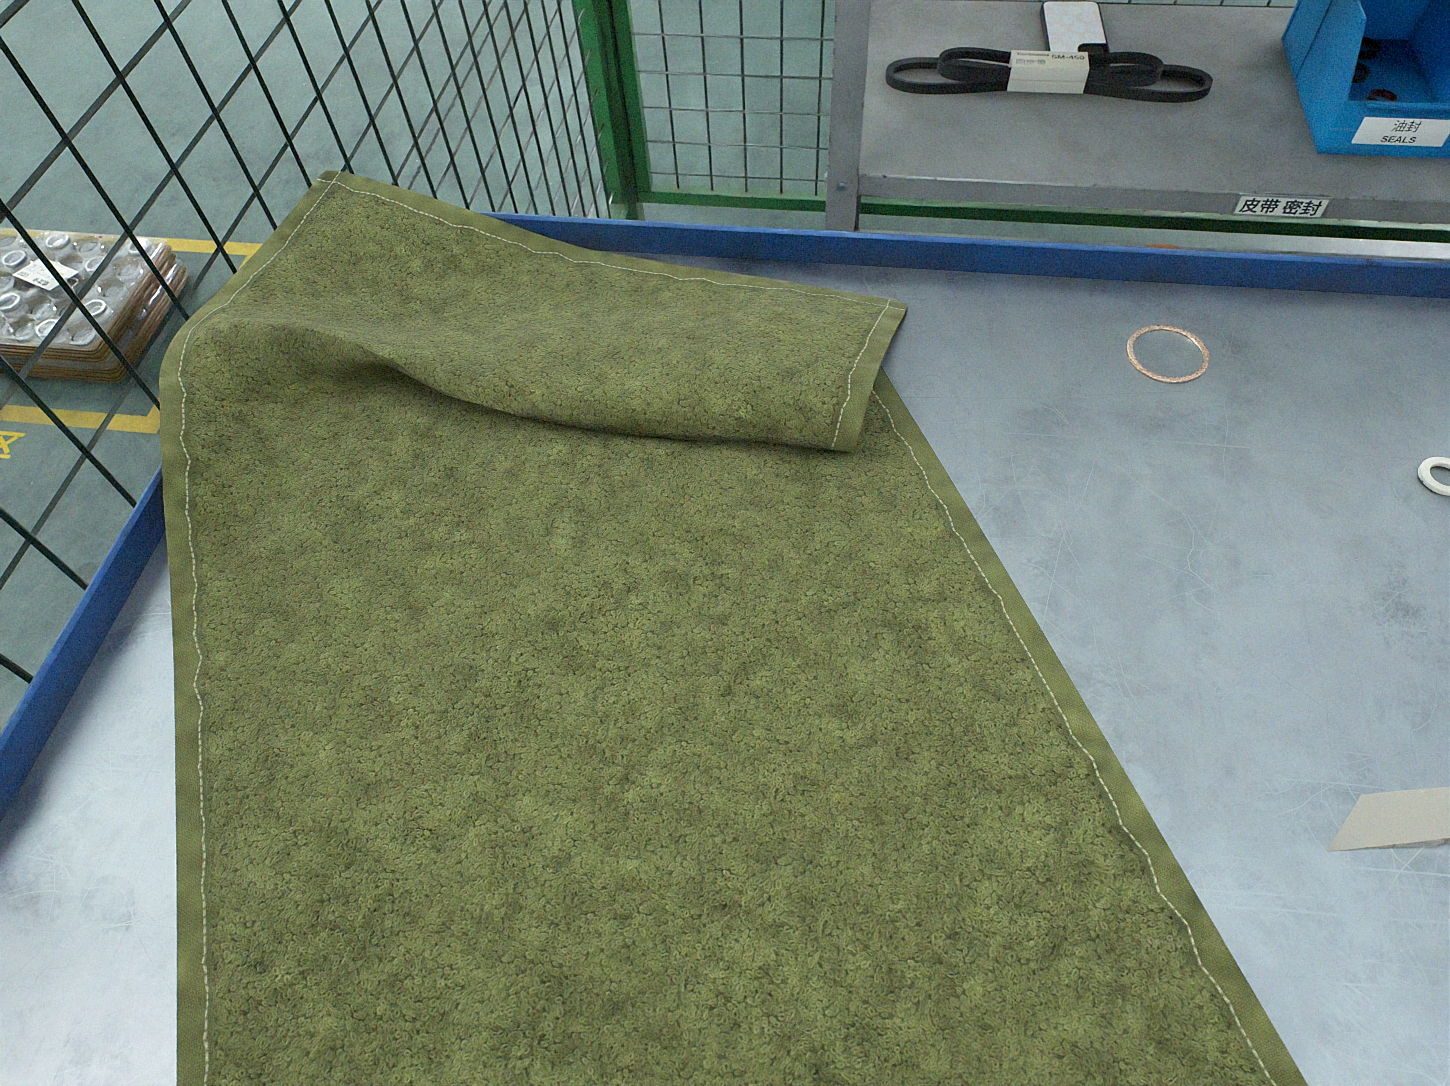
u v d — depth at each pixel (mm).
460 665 361
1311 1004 288
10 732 340
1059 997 289
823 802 325
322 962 304
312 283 468
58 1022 302
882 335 425
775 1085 280
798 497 397
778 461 408
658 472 408
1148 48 1229
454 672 359
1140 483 397
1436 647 351
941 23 1286
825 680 350
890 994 292
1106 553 379
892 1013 289
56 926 319
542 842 322
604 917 308
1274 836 316
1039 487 399
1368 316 444
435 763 340
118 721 359
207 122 637
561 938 305
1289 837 316
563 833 324
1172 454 405
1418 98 1137
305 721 351
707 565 380
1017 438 414
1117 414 418
